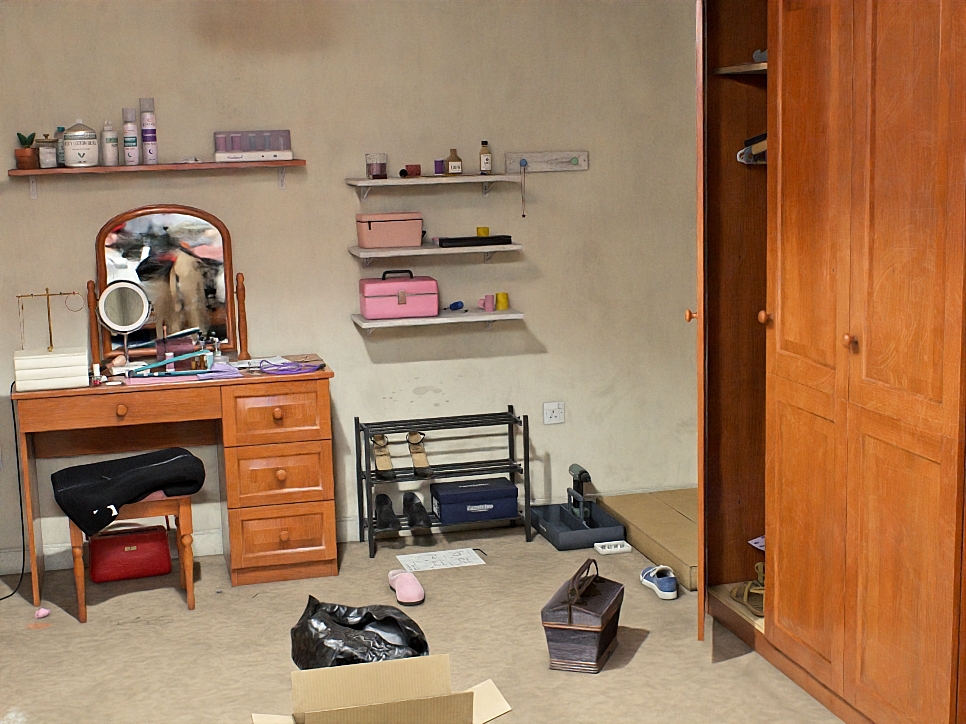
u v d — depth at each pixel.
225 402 4.979
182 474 4.716
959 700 3.262
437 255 5.560
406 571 5.051
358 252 5.234
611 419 5.849
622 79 5.639
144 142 5.131
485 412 5.707
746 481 4.645
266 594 5.010
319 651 3.497
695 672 4.194
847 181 3.559
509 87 5.529
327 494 5.122
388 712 3.210
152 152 5.138
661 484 5.950
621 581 5.048
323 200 5.415
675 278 5.824
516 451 5.766
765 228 4.525
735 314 4.544
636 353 5.832
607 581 4.420
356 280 5.494
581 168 5.634
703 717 3.875
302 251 5.425
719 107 4.424
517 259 5.644
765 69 4.072
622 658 4.321
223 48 5.237
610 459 5.875
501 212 5.598
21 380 4.806
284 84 5.312
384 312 5.317
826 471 3.775
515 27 5.499
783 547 4.057
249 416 5.009
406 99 5.436
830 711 3.888
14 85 5.074
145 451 5.391
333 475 5.590
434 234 5.544
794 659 4.033
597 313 5.763
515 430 5.751
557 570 5.193
